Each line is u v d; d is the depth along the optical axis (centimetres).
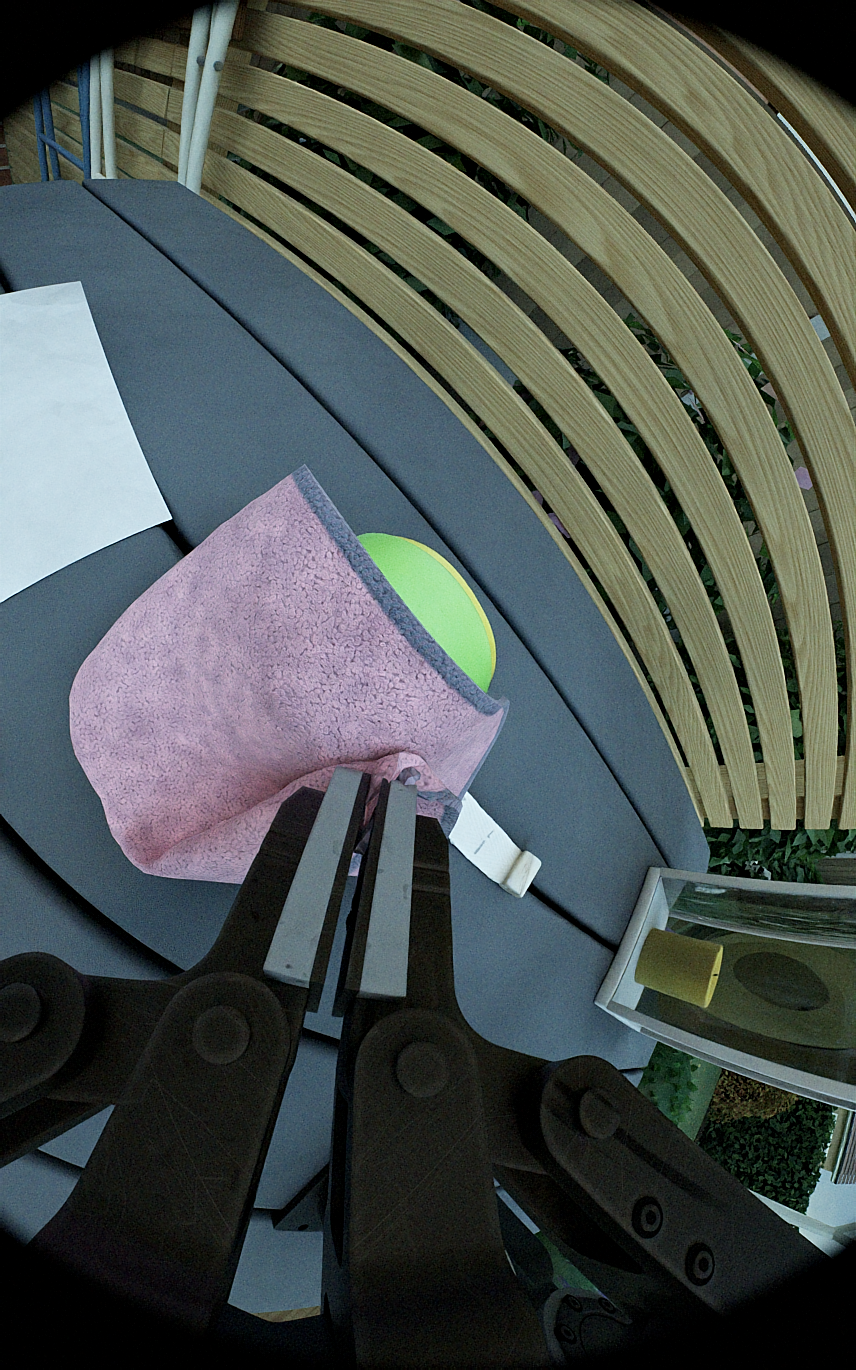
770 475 16.2
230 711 6.9
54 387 6.1
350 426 14.8
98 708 6.1
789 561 18.9
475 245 14.9
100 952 5.2
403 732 6.3
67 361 6.2
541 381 21.9
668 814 27.3
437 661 5.7
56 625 6.5
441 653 5.7
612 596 33.2
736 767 36.0
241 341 11.5
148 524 8.5
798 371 10.3
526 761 16.5
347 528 5.3
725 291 9.7
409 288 20.4
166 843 6.9
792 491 15.7
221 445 10.5
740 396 14.1
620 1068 17.3
